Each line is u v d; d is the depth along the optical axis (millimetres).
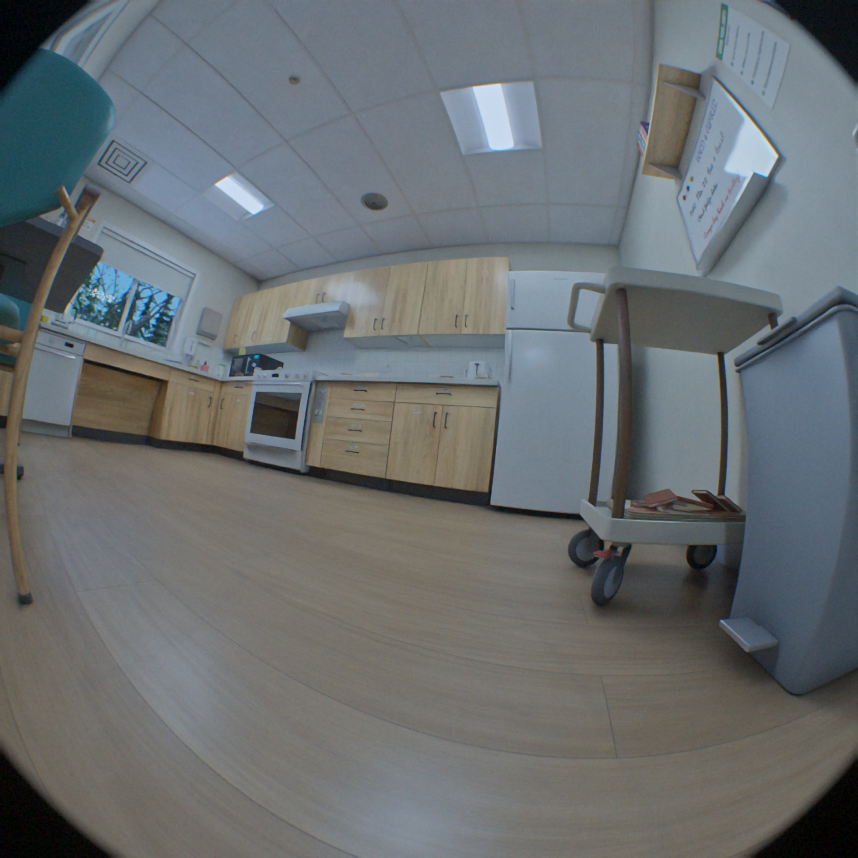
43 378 1232
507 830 106
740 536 485
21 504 362
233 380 3005
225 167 1840
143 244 2236
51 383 1310
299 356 3523
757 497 383
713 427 1019
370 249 3273
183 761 112
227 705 215
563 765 181
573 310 892
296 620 453
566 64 932
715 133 555
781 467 321
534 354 1961
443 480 2183
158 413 2476
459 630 502
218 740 160
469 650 435
